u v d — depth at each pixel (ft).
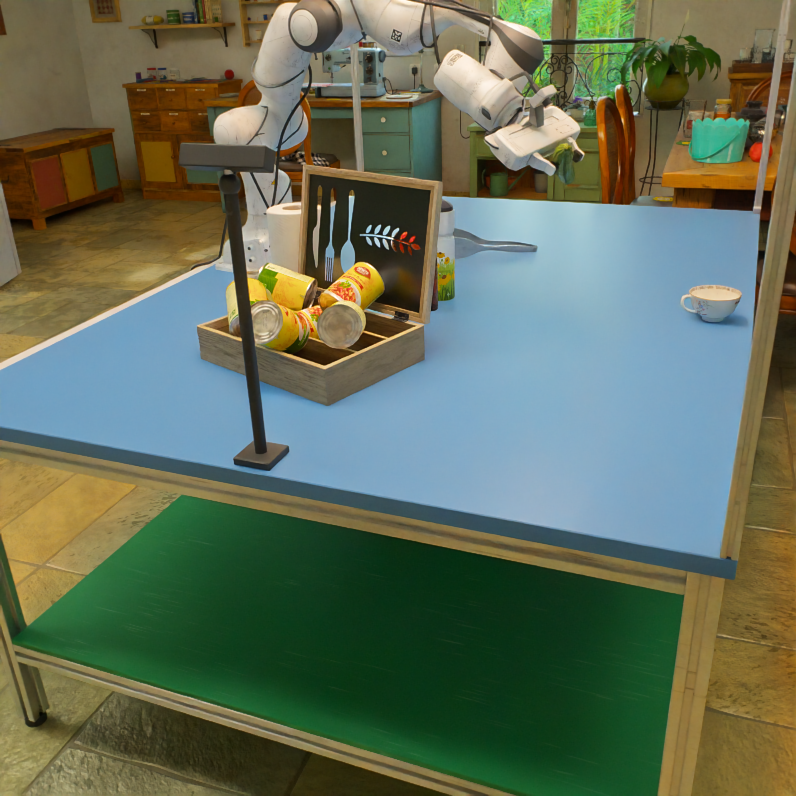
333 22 5.546
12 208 18.755
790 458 8.542
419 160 18.006
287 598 5.579
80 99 21.887
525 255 7.055
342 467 3.928
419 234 4.925
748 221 7.833
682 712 3.637
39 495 8.376
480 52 18.535
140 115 20.507
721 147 9.273
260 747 5.428
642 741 4.413
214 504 6.670
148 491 8.373
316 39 5.581
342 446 4.115
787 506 7.742
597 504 3.568
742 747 5.297
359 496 3.735
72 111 21.664
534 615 5.341
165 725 5.622
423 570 5.803
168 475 4.177
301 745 4.650
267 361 4.754
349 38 5.801
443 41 18.599
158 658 5.104
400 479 3.811
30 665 5.498
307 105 15.817
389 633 5.235
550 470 3.838
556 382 4.711
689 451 3.953
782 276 2.711
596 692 4.734
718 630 6.273
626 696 4.699
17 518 8.005
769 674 5.853
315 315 5.075
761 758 5.216
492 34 5.249
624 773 4.235
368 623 5.327
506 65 5.230
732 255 6.847
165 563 5.980
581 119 17.779
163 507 8.094
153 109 20.344
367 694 4.779
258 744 5.451
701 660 3.456
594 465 3.865
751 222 7.795
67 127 21.004
